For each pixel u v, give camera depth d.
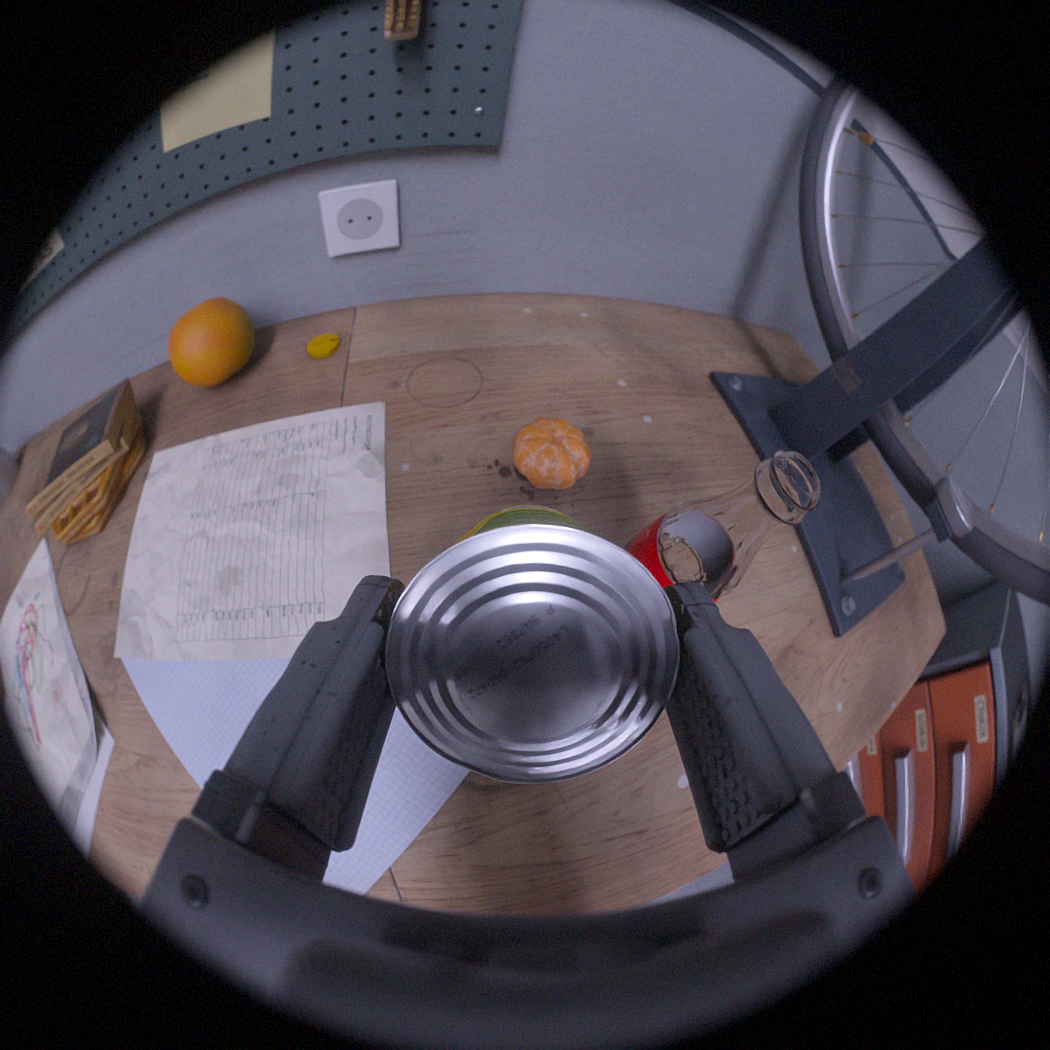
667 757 0.200
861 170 0.181
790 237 0.340
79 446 0.167
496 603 0.082
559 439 0.255
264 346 0.329
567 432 0.259
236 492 0.244
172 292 0.239
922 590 0.300
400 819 0.163
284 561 0.226
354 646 0.070
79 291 0.139
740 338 0.467
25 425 0.188
